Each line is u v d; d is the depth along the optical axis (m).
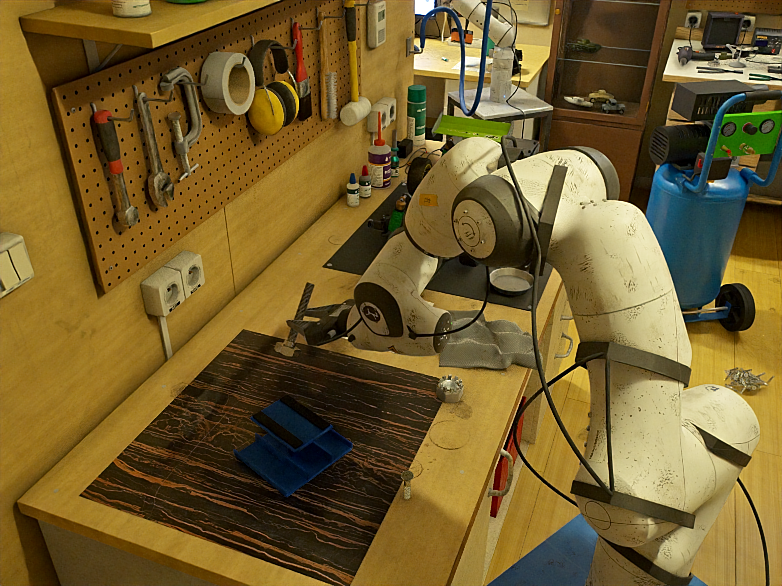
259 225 1.788
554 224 0.786
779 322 3.169
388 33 2.307
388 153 2.187
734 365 2.917
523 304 1.702
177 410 1.388
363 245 1.936
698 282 2.962
